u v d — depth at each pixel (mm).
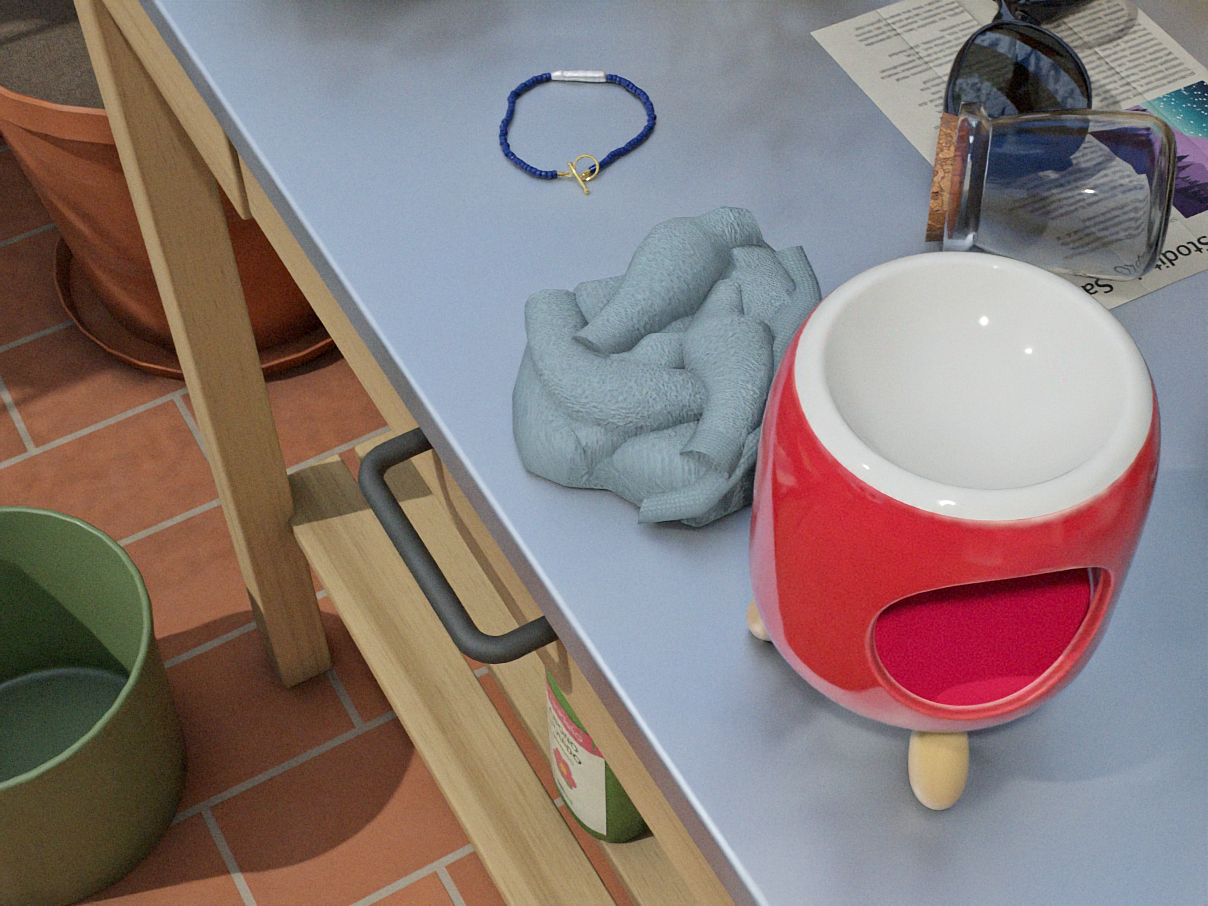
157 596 1568
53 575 1420
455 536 1336
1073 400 441
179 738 1422
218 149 824
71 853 1327
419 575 646
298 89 702
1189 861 497
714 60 712
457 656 1271
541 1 735
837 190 665
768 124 688
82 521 1354
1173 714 526
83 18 993
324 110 695
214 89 704
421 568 646
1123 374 431
